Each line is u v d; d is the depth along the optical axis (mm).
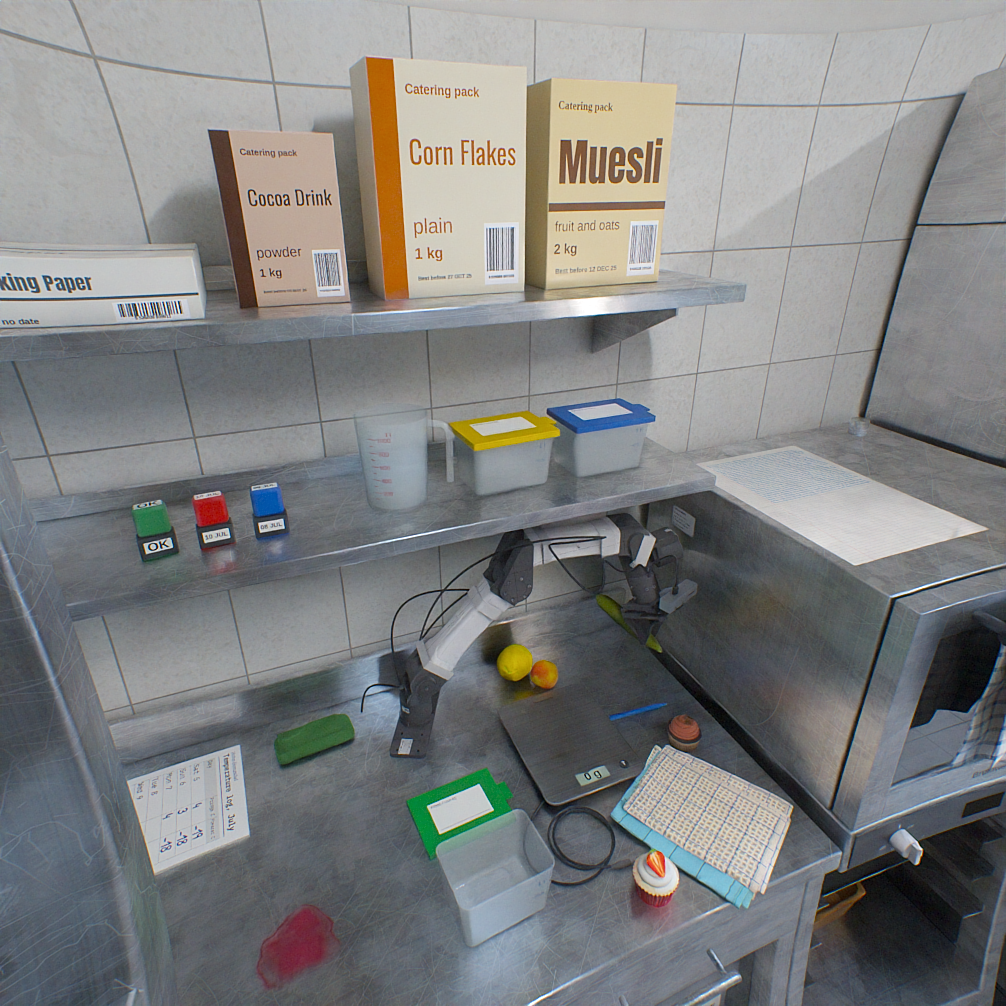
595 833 1083
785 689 1141
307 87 924
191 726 1239
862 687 987
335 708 1344
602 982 918
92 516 1015
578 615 1526
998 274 1306
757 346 1434
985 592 929
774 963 1190
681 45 1107
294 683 1291
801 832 1087
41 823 271
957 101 1377
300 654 1291
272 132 763
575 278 980
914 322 1460
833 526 1100
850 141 1316
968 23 1314
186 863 1044
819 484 1254
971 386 1374
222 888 1007
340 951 924
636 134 928
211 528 912
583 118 891
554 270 961
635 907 974
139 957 321
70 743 262
